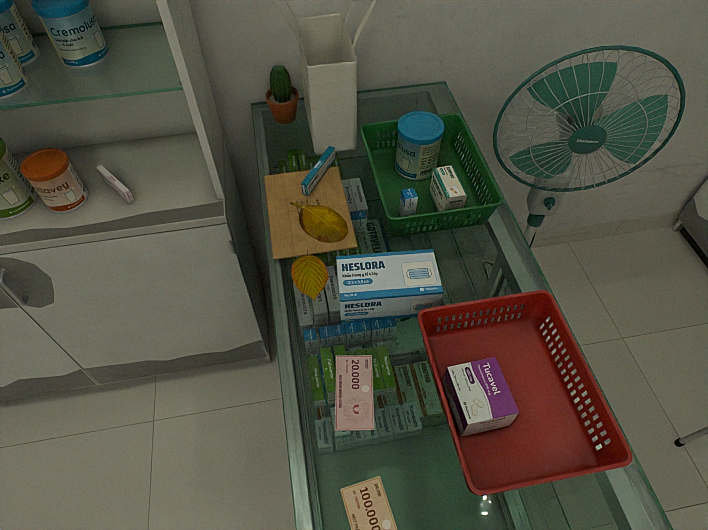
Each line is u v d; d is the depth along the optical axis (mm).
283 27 1259
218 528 1579
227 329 1642
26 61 1053
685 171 2020
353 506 762
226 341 1701
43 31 1134
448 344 923
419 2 1271
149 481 1663
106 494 1640
